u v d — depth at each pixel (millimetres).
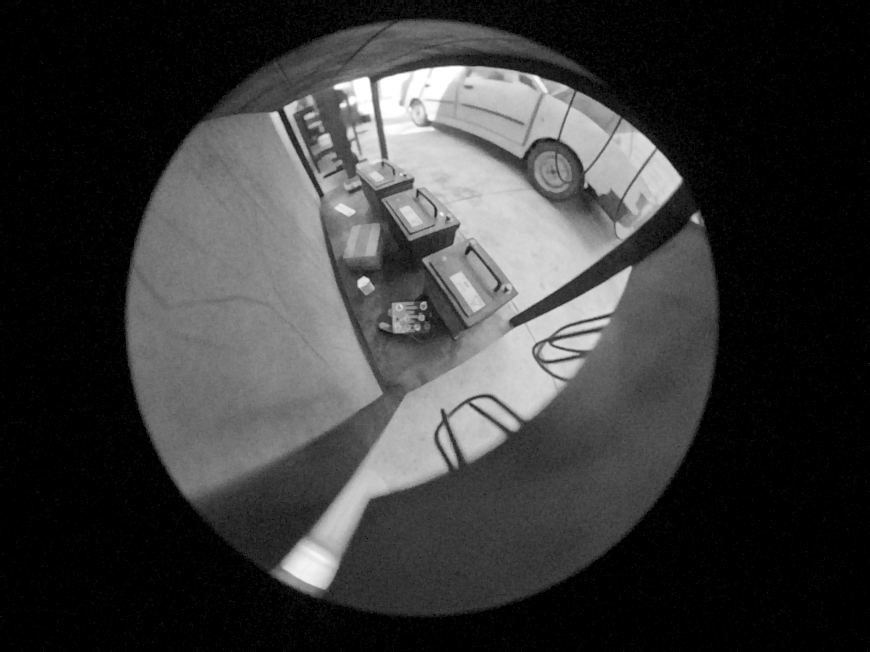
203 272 67
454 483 54
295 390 170
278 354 170
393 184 514
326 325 374
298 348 223
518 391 612
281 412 126
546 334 675
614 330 71
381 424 200
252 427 78
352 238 538
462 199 915
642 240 74
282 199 312
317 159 1237
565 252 814
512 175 1061
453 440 138
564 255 807
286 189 351
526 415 580
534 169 852
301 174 595
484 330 536
